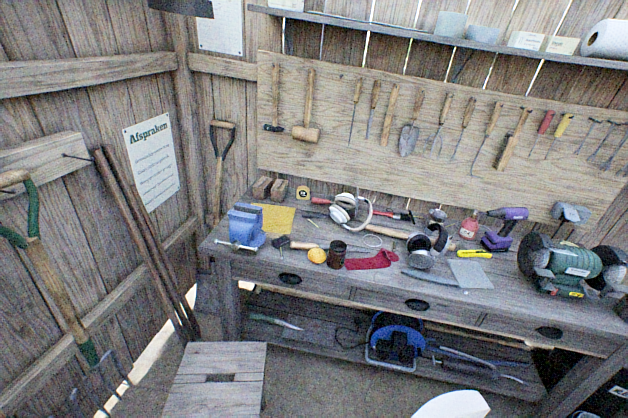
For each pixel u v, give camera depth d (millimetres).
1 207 874
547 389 1828
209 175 1782
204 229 1919
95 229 1183
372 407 1617
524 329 1233
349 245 1331
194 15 1103
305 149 1550
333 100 1407
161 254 1473
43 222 988
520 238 1575
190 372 1139
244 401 1082
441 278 1212
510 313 1144
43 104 924
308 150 1550
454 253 1388
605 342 1206
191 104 1523
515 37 1124
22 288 971
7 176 772
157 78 1355
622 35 1066
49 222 1006
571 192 1472
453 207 1669
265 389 1617
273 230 1340
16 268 942
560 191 1477
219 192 1676
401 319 1531
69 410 1255
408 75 1365
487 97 1310
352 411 1587
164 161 1507
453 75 1336
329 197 1656
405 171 1536
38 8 878
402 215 1572
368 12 1264
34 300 1014
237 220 1102
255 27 1351
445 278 1215
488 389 1583
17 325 983
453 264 1301
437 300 1161
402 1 1230
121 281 1376
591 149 1361
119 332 1432
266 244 1259
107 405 1470
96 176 1141
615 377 1520
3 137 848
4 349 966
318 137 1453
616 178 1411
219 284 1347
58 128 976
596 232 1628
